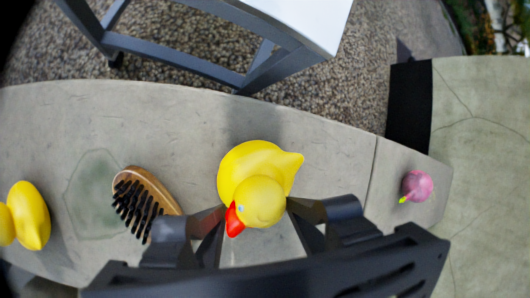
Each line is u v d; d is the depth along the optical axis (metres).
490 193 0.528
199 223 0.090
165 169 0.157
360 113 0.924
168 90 0.144
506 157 0.464
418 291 0.059
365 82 0.910
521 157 0.396
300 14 0.161
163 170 0.156
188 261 0.068
